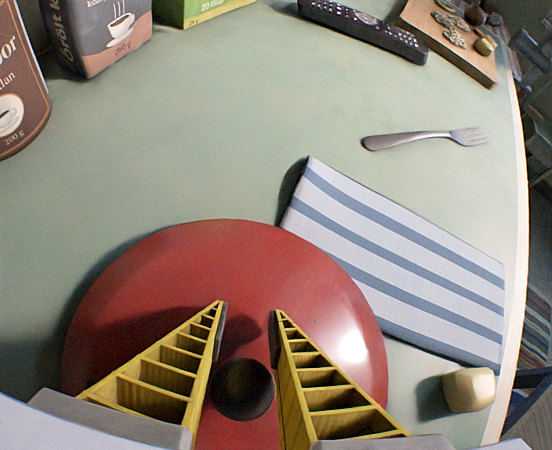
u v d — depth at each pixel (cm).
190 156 19.7
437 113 30.1
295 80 26.1
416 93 30.9
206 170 19.5
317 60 28.7
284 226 18.6
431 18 42.6
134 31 21.7
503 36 97.6
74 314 13.5
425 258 20.2
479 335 18.3
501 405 16.6
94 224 16.0
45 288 13.6
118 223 16.4
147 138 19.5
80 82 20.5
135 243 16.1
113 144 18.7
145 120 20.2
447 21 42.2
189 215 17.7
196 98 22.3
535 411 34.0
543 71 62.7
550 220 174.3
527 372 49.0
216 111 22.1
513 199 27.2
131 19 20.2
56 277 14.1
